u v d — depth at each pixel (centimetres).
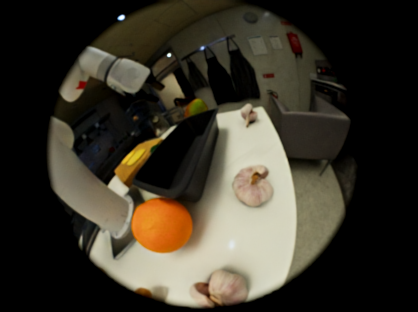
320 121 27.4
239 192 9.5
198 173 12.3
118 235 8.9
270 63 67.0
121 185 28.4
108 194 11.3
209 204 12.7
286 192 8.7
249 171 10.3
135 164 29.7
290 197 7.9
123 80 12.8
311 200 40.5
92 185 8.4
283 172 11.0
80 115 72.7
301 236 25.8
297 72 54.0
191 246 8.2
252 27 36.6
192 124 30.0
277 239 5.2
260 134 19.9
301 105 81.4
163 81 250.2
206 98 144.0
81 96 45.9
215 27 51.3
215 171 17.4
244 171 10.8
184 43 79.1
